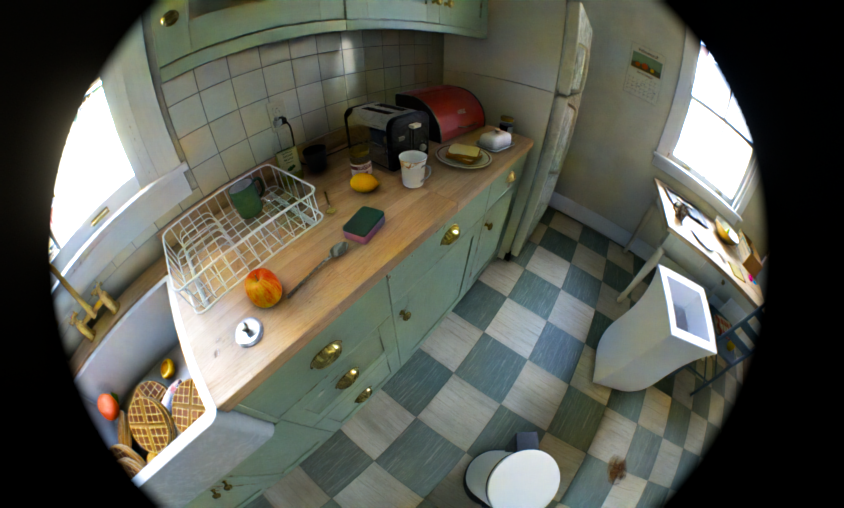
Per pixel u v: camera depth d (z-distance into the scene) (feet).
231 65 1.582
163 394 1.365
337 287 1.604
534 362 3.945
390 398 3.657
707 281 3.829
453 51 3.362
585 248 5.878
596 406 3.145
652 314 2.355
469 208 2.666
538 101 3.070
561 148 4.032
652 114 3.429
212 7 0.976
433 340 4.382
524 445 2.002
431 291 3.067
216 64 1.451
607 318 4.379
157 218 1.674
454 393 3.688
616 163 4.929
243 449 1.268
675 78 2.367
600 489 1.994
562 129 3.259
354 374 2.266
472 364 4.028
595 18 2.892
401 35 2.875
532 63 2.721
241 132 2.104
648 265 3.621
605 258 5.602
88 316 0.954
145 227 1.578
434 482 2.659
